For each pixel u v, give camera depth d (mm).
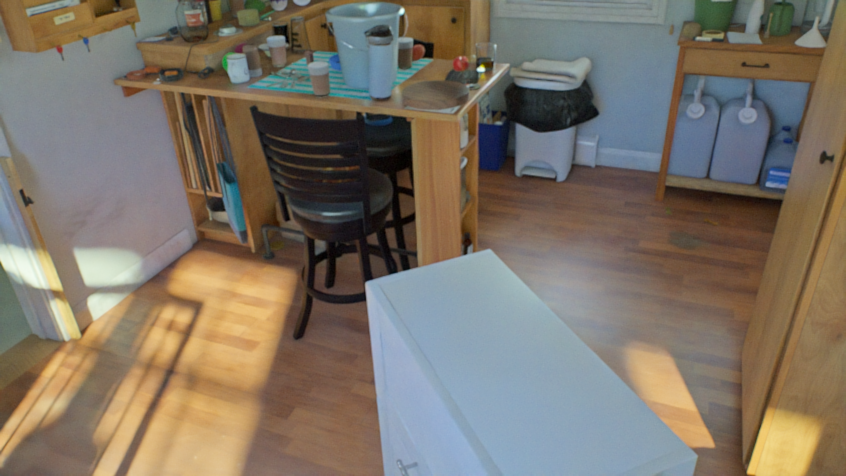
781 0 3222
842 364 1620
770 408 1758
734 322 2639
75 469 2124
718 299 2774
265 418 2283
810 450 1775
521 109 3605
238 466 2108
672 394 2309
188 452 2166
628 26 3544
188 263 3180
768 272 2063
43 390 2450
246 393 2393
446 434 1279
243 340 2657
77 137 2600
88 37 2437
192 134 2856
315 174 2195
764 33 3143
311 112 3475
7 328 2787
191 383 2450
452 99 2243
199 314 2820
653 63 3588
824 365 1639
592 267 3018
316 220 2327
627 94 3721
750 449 1885
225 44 2758
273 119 2125
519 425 1206
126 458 2155
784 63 2988
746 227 3275
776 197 3300
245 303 2877
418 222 2724
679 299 2784
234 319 2780
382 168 2866
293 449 2159
